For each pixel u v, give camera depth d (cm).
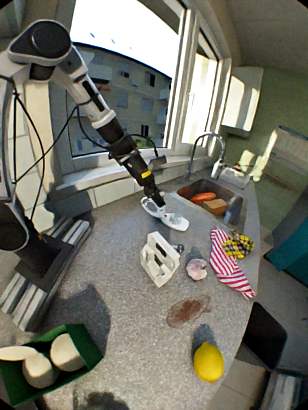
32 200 22.2
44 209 26.2
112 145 24.3
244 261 28.2
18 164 15.9
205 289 21.9
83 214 38.3
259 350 22.7
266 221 137.5
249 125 76.0
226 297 19.7
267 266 106.5
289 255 79.0
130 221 38.9
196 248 32.3
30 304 10.1
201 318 16.2
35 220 24.7
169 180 73.6
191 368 7.9
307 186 75.1
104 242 30.3
